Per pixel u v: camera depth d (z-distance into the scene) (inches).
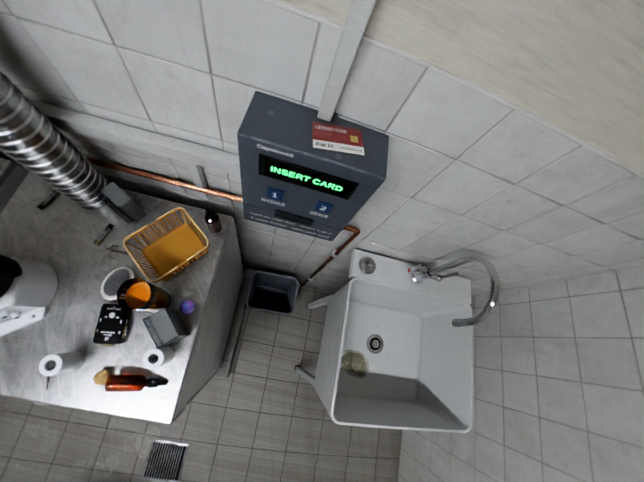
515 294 42.03
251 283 51.80
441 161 18.05
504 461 35.96
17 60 14.92
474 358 47.03
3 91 13.42
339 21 11.02
